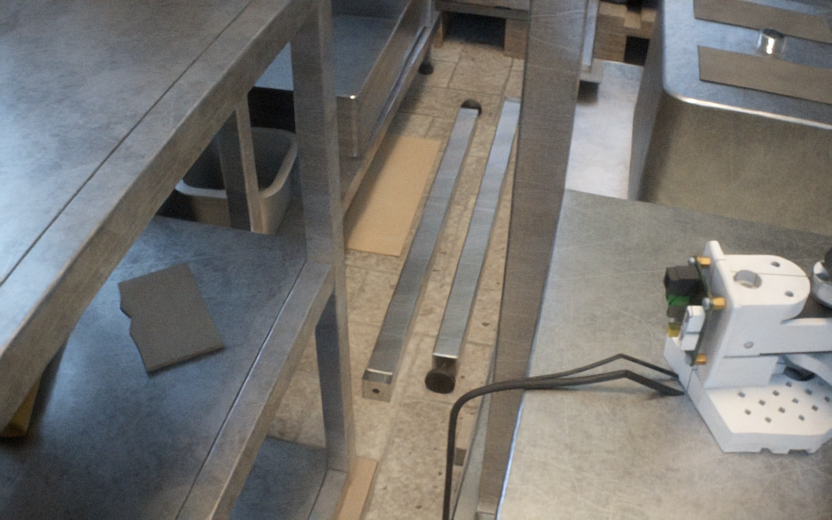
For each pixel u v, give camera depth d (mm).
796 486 375
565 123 619
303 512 1025
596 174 1560
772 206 1255
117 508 625
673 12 1423
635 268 492
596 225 522
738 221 528
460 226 1511
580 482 381
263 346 759
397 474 1117
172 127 476
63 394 710
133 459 661
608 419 408
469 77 1915
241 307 796
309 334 802
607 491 377
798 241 514
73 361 740
